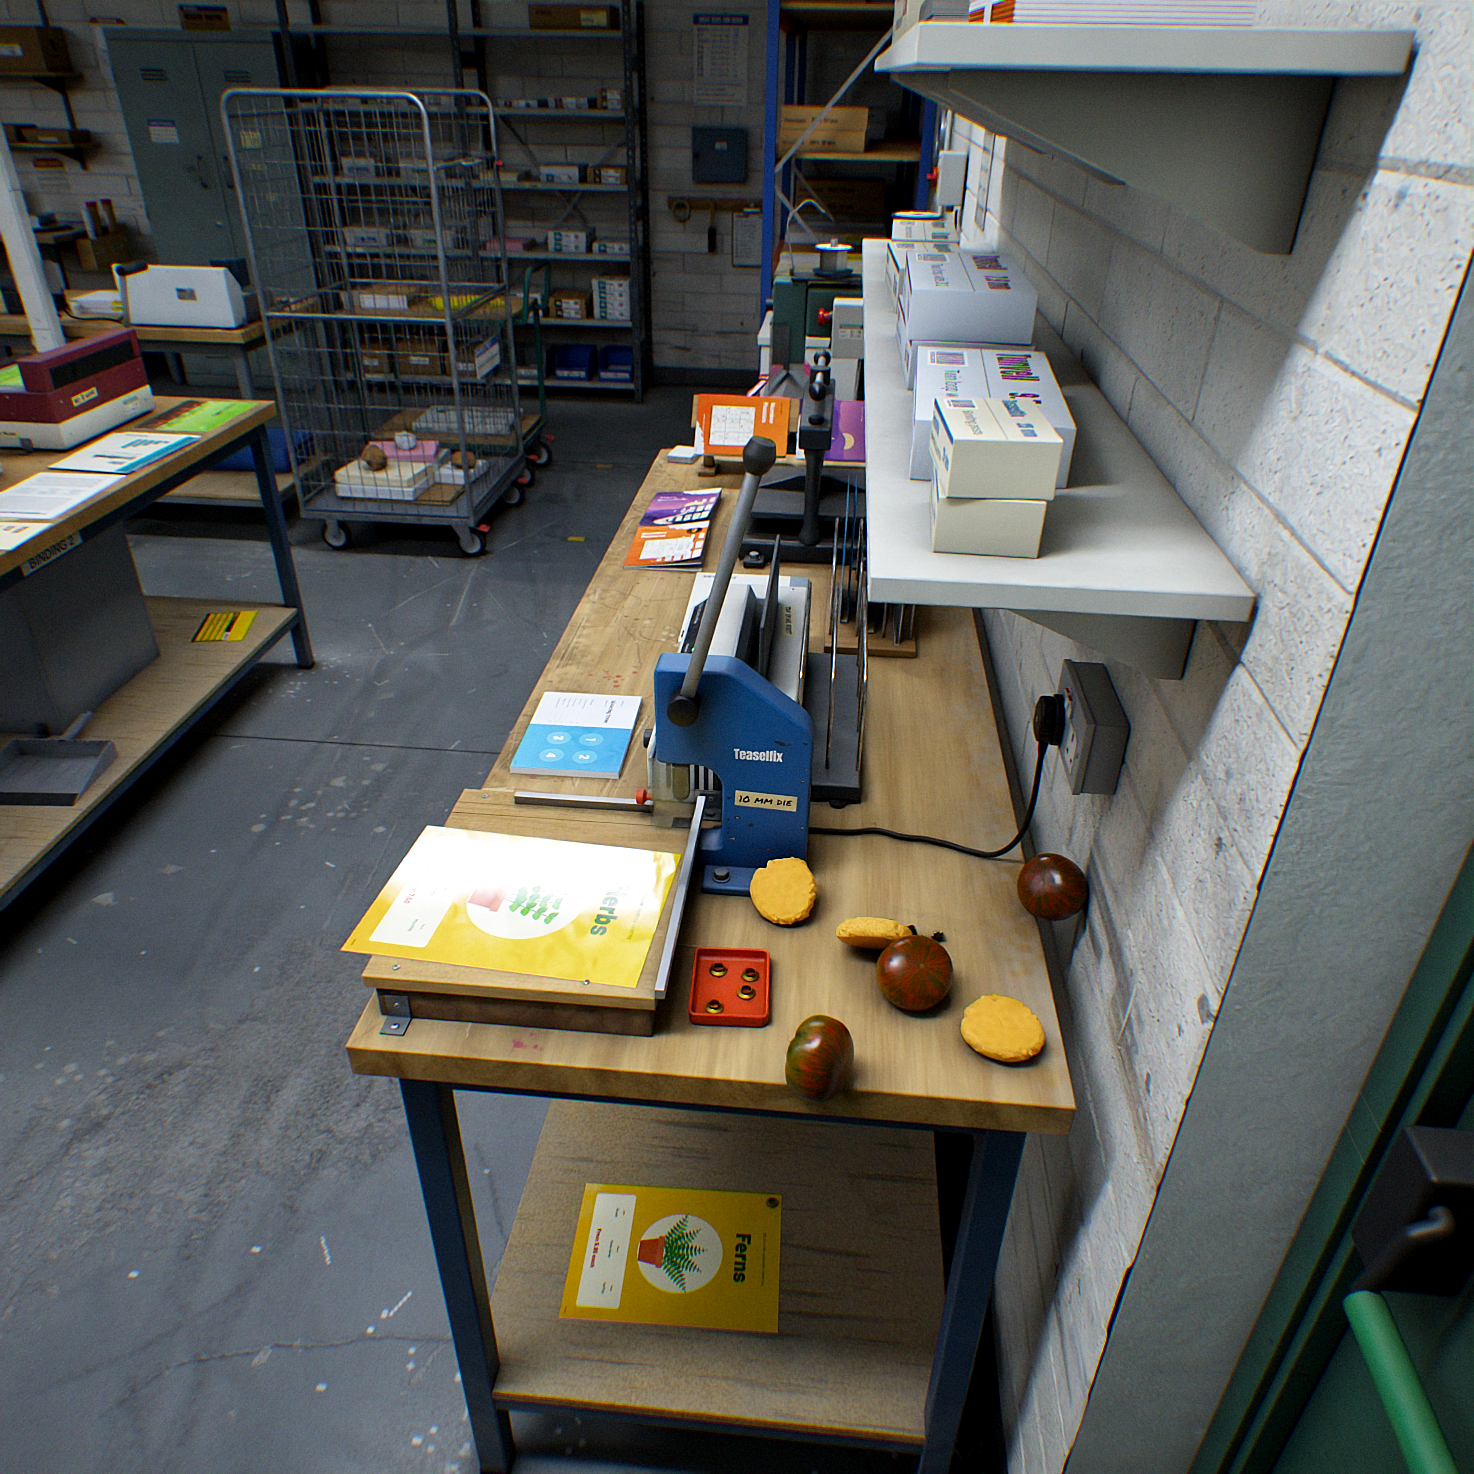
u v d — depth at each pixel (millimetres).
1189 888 901
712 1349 1483
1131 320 1195
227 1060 2182
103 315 4233
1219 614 797
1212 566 832
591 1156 1743
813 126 3967
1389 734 702
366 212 6566
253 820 2873
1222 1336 1044
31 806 2533
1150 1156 958
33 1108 2075
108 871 2683
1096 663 1217
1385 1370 720
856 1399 1430
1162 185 759
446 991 1070
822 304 2977
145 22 6161
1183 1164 926
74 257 6862
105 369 2867
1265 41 618
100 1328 1718
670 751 1221
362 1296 1769
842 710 1584
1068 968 1301
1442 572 644
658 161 6279
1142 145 748
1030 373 1126
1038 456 801
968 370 1133
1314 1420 984
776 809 1248
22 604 2626
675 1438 1593
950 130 3500
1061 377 1349
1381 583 651
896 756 1536
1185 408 990
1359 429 658
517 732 1574
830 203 5541
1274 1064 858
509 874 1207
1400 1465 845
